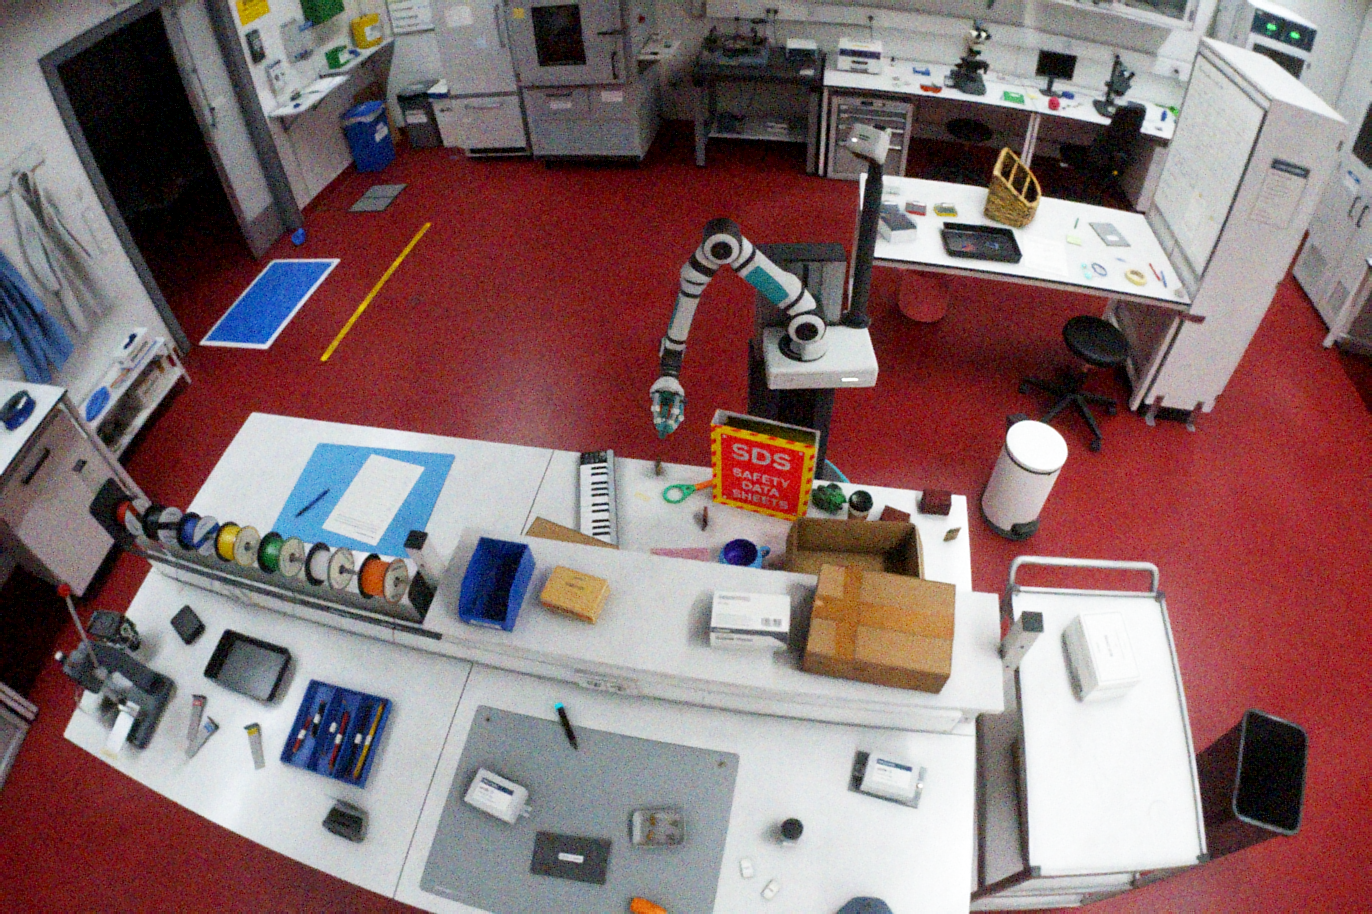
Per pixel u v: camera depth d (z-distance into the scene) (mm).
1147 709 1496
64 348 3000
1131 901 1819
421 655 1665
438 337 3938
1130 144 3986
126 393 3430
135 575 2878
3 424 2367
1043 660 1623
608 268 4296
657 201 4834
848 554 1813
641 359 3715
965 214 3221
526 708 1571
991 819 1663
